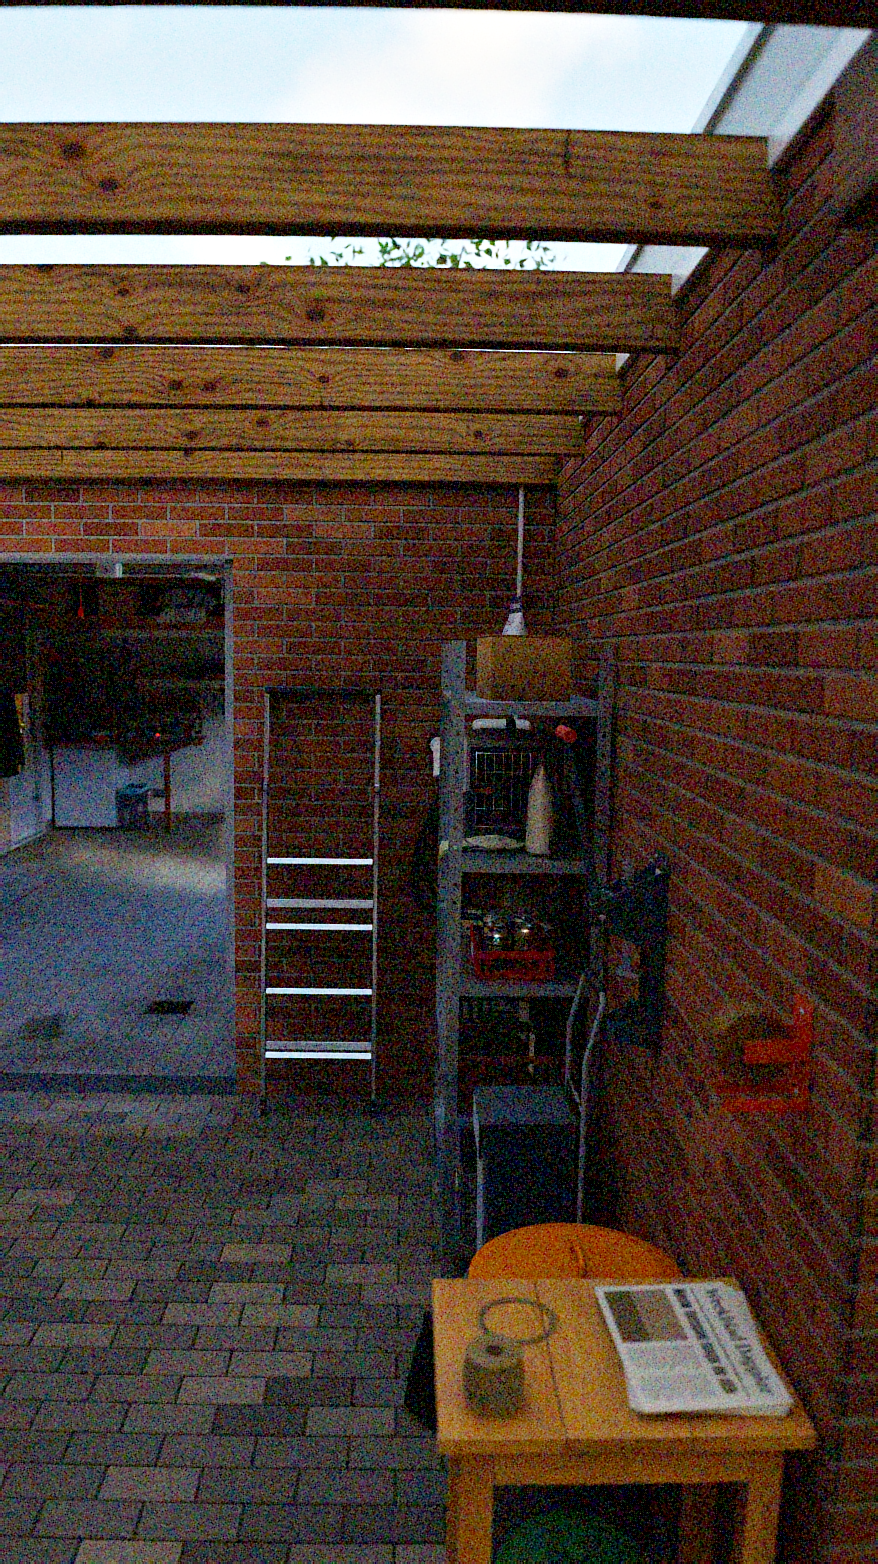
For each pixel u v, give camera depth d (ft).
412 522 13.651
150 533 13.608
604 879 9.672
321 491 13.586
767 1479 4.649
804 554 5.010
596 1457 4.621
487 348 7.482
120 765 36.037
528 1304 5.469
